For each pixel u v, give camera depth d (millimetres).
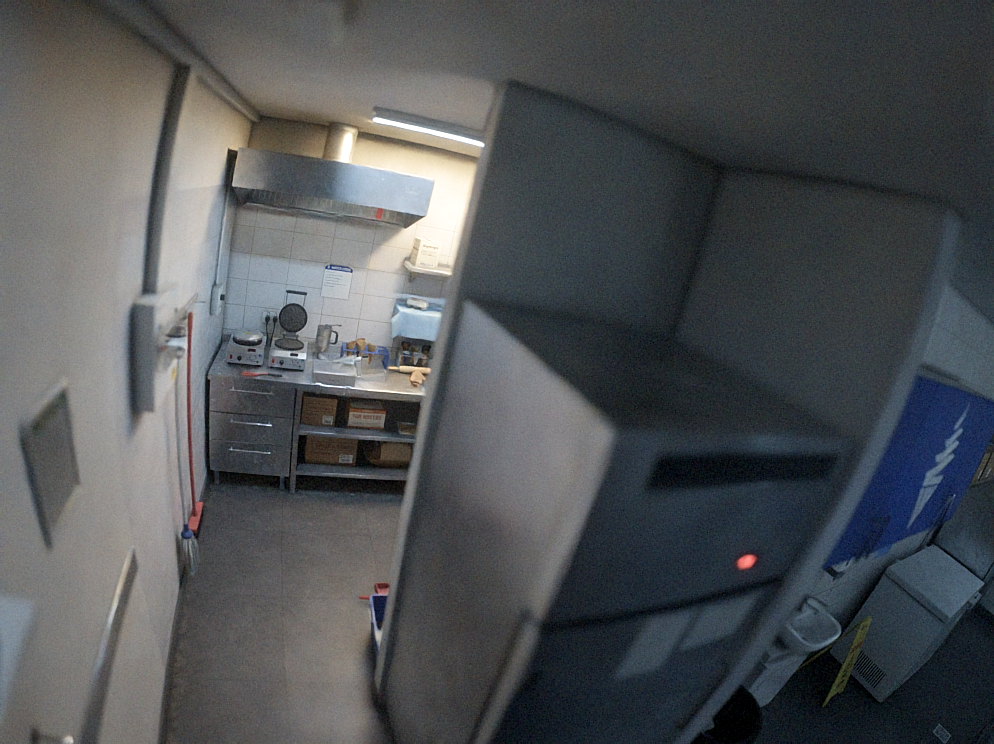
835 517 1094
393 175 2826
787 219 1303
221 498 3159
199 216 2120
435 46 1032
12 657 370
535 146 1335
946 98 442
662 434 765
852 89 579
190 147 1669
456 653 1217
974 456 1838
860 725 2193
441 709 1288
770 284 1363
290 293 3447
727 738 1906
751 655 1270
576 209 1450
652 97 1045
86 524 1041
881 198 1003
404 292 3881
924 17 314
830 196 1156
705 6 528
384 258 3724
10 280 612
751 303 1430
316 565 2866
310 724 1838
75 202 821
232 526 2939
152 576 1697
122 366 1333
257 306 3523
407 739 1608
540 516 902
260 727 1730
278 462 3354
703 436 802
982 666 2636
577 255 1510
